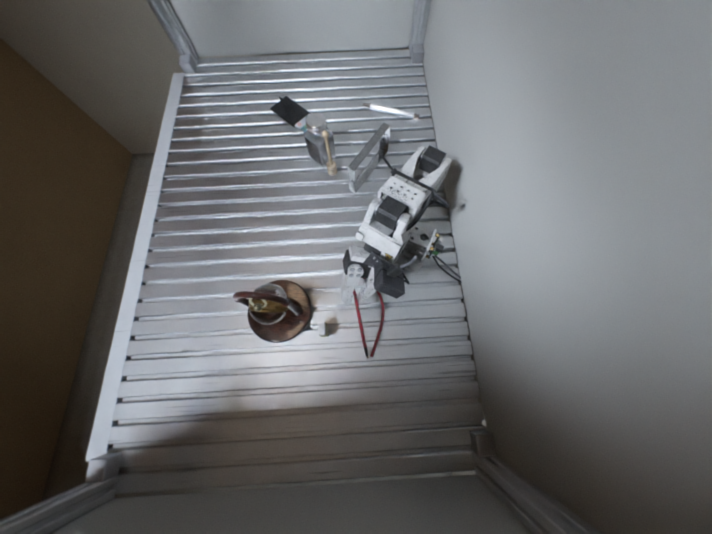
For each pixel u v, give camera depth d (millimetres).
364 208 571
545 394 287
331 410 457
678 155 157
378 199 337
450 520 305
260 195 575
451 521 303
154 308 501
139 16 1010
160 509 368
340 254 536
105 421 445
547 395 284
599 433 222
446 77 531
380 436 435
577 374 242
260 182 585
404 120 638
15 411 1037
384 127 540
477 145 413
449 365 468
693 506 160
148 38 1079
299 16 637
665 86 162
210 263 541
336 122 646
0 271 1015
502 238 356
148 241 546
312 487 406
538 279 288
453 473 1109
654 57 167
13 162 1070
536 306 294
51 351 1166
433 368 466
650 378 180
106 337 1305
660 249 170
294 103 647
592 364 225
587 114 217
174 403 451
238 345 479
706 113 144
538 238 285
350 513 331
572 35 227
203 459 426
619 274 197
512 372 350
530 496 286
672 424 168
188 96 670
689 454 160
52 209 1198
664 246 167
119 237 1470
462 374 463
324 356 473
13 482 1020
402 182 346
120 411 447
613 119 196
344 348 477
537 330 295
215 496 396
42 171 1167
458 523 299
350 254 369
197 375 475
